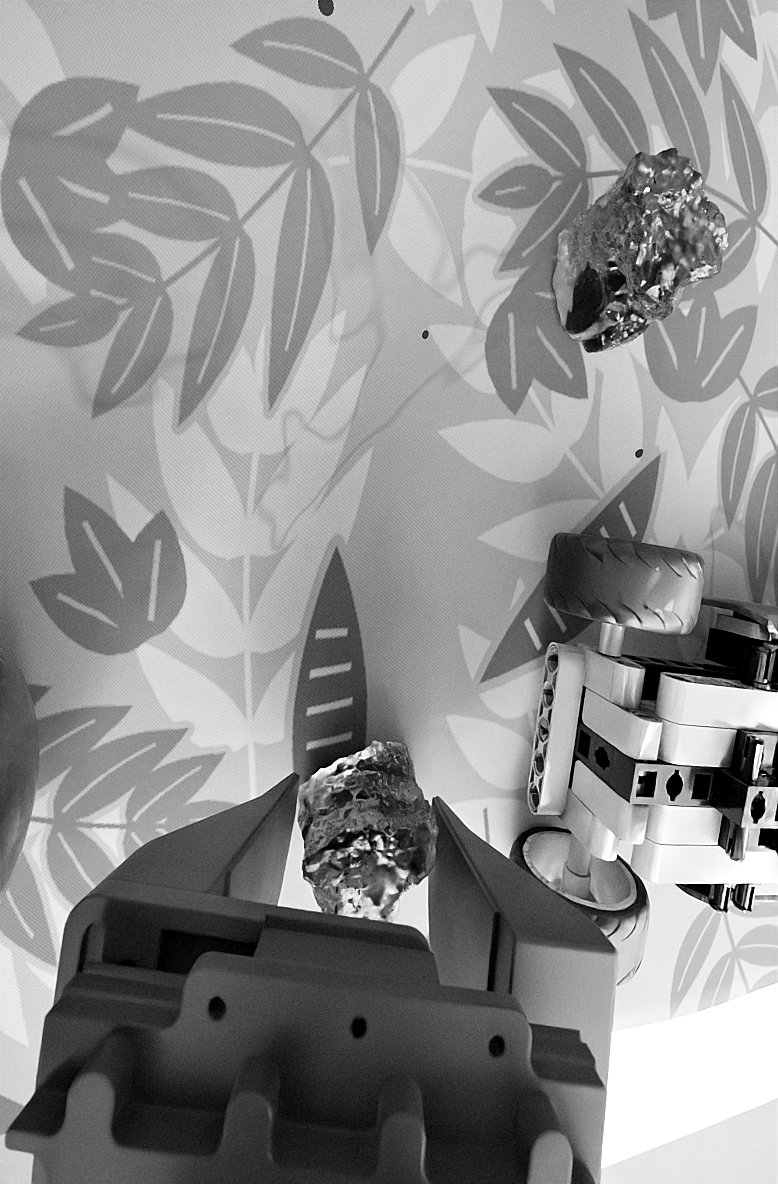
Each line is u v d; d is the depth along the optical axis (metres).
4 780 0.104
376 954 0.077
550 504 0.177
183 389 0.148
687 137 0.173
